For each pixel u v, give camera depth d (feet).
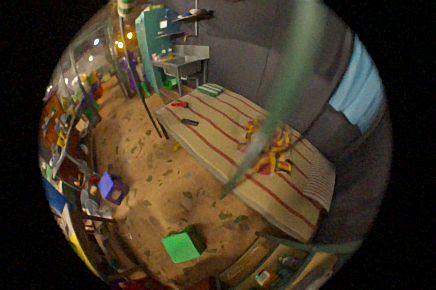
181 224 2.771
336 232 0.720
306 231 1.413
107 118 5.395
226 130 2.955
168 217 2.853
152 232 2.456
